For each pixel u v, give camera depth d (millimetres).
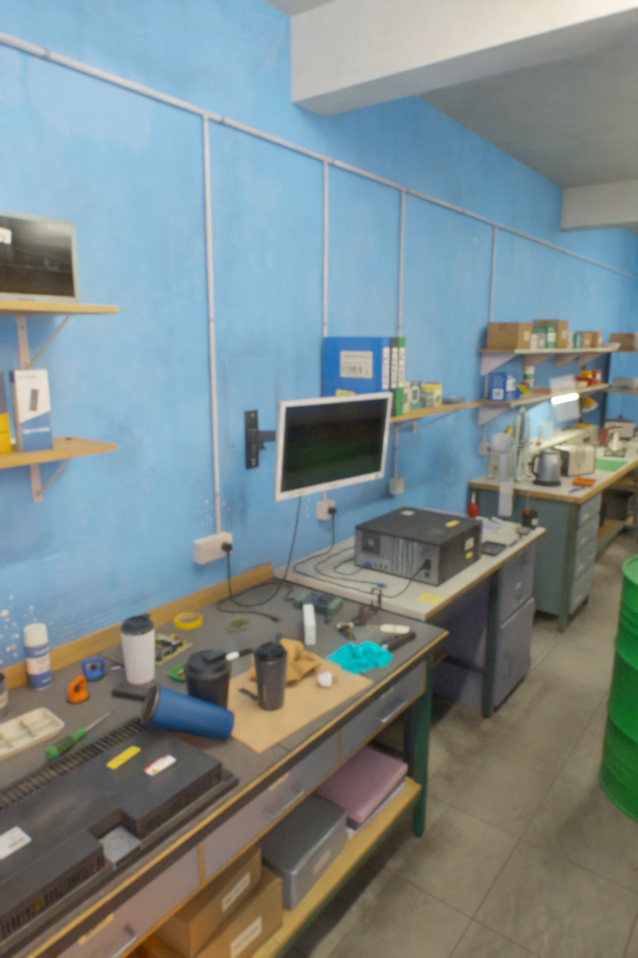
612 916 1916
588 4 1664
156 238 1906
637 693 2252
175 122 1903
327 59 2162
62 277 1517
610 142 3586
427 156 3091
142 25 1770
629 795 2320
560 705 3052
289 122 2294
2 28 1480
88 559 1866
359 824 1942
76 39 1626
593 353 5483
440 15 1905
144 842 1151
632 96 2909
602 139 3535
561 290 4966
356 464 2151
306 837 1775
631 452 5084
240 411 2292
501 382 3804
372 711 1820
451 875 2069
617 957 1785
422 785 2174
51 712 1585
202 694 1487
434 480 3619
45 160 1606
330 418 2001
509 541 2915
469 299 3673
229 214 2125
